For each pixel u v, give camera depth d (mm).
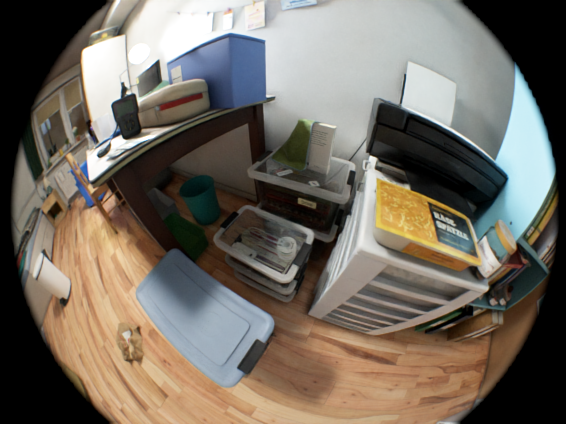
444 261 171
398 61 321
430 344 432
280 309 679
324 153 537
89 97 501
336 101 550
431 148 245
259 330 279
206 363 212
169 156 375
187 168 1385
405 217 200
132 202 293
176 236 951
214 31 448
